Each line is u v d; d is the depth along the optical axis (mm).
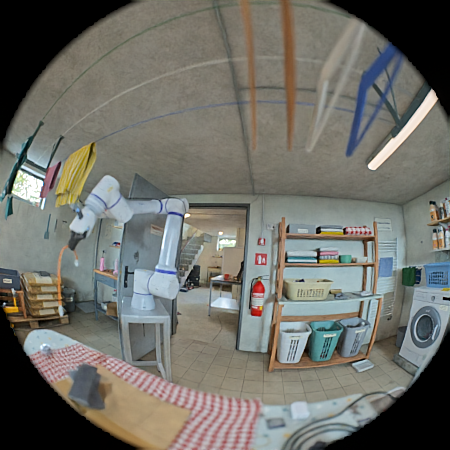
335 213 1969
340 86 187
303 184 1779
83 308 1904
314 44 356
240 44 434
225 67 571
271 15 262
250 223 2163
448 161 489
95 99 629
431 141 488
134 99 727
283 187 1930
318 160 1275
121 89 623
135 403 191
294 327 1694
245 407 249
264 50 453
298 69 522
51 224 1635
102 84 537
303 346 1378
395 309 1438
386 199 1702
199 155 1409
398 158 879
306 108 767
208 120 974
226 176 1793
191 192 2341
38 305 860
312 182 1696
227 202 2284
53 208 1664
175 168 1658
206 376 1195
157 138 1152
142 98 733
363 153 1010
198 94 752
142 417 152
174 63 528
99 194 533
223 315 3216
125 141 1145
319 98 281
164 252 1079
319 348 1325
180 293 4712
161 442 93
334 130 881
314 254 1662
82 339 1115
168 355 900
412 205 1471
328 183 1651
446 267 546
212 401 269
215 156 1416
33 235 1268
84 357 274
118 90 624
